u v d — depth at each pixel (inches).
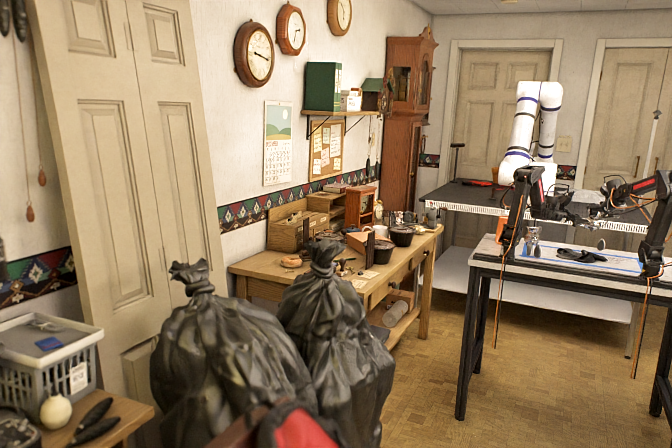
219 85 85.72
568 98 179.29
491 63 190.44
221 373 55.87
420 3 170.87
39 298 61.28
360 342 72.66
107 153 61.44
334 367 69.24
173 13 72.10
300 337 69.10
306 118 114.52
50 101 55.60
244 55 87.52
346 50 128.65
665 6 161.58
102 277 60.55
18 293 58.86
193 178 75.62
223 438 38.03
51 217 61.20
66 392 56.07
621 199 93.87
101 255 60.44
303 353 68.68
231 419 57.03
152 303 67.44
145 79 66.80
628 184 91.40
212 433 56.20
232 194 93.08
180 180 72.41
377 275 93.33
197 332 58.23
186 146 73.59
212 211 78.47
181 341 57.51
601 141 177.83
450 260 177.50
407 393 112.44
